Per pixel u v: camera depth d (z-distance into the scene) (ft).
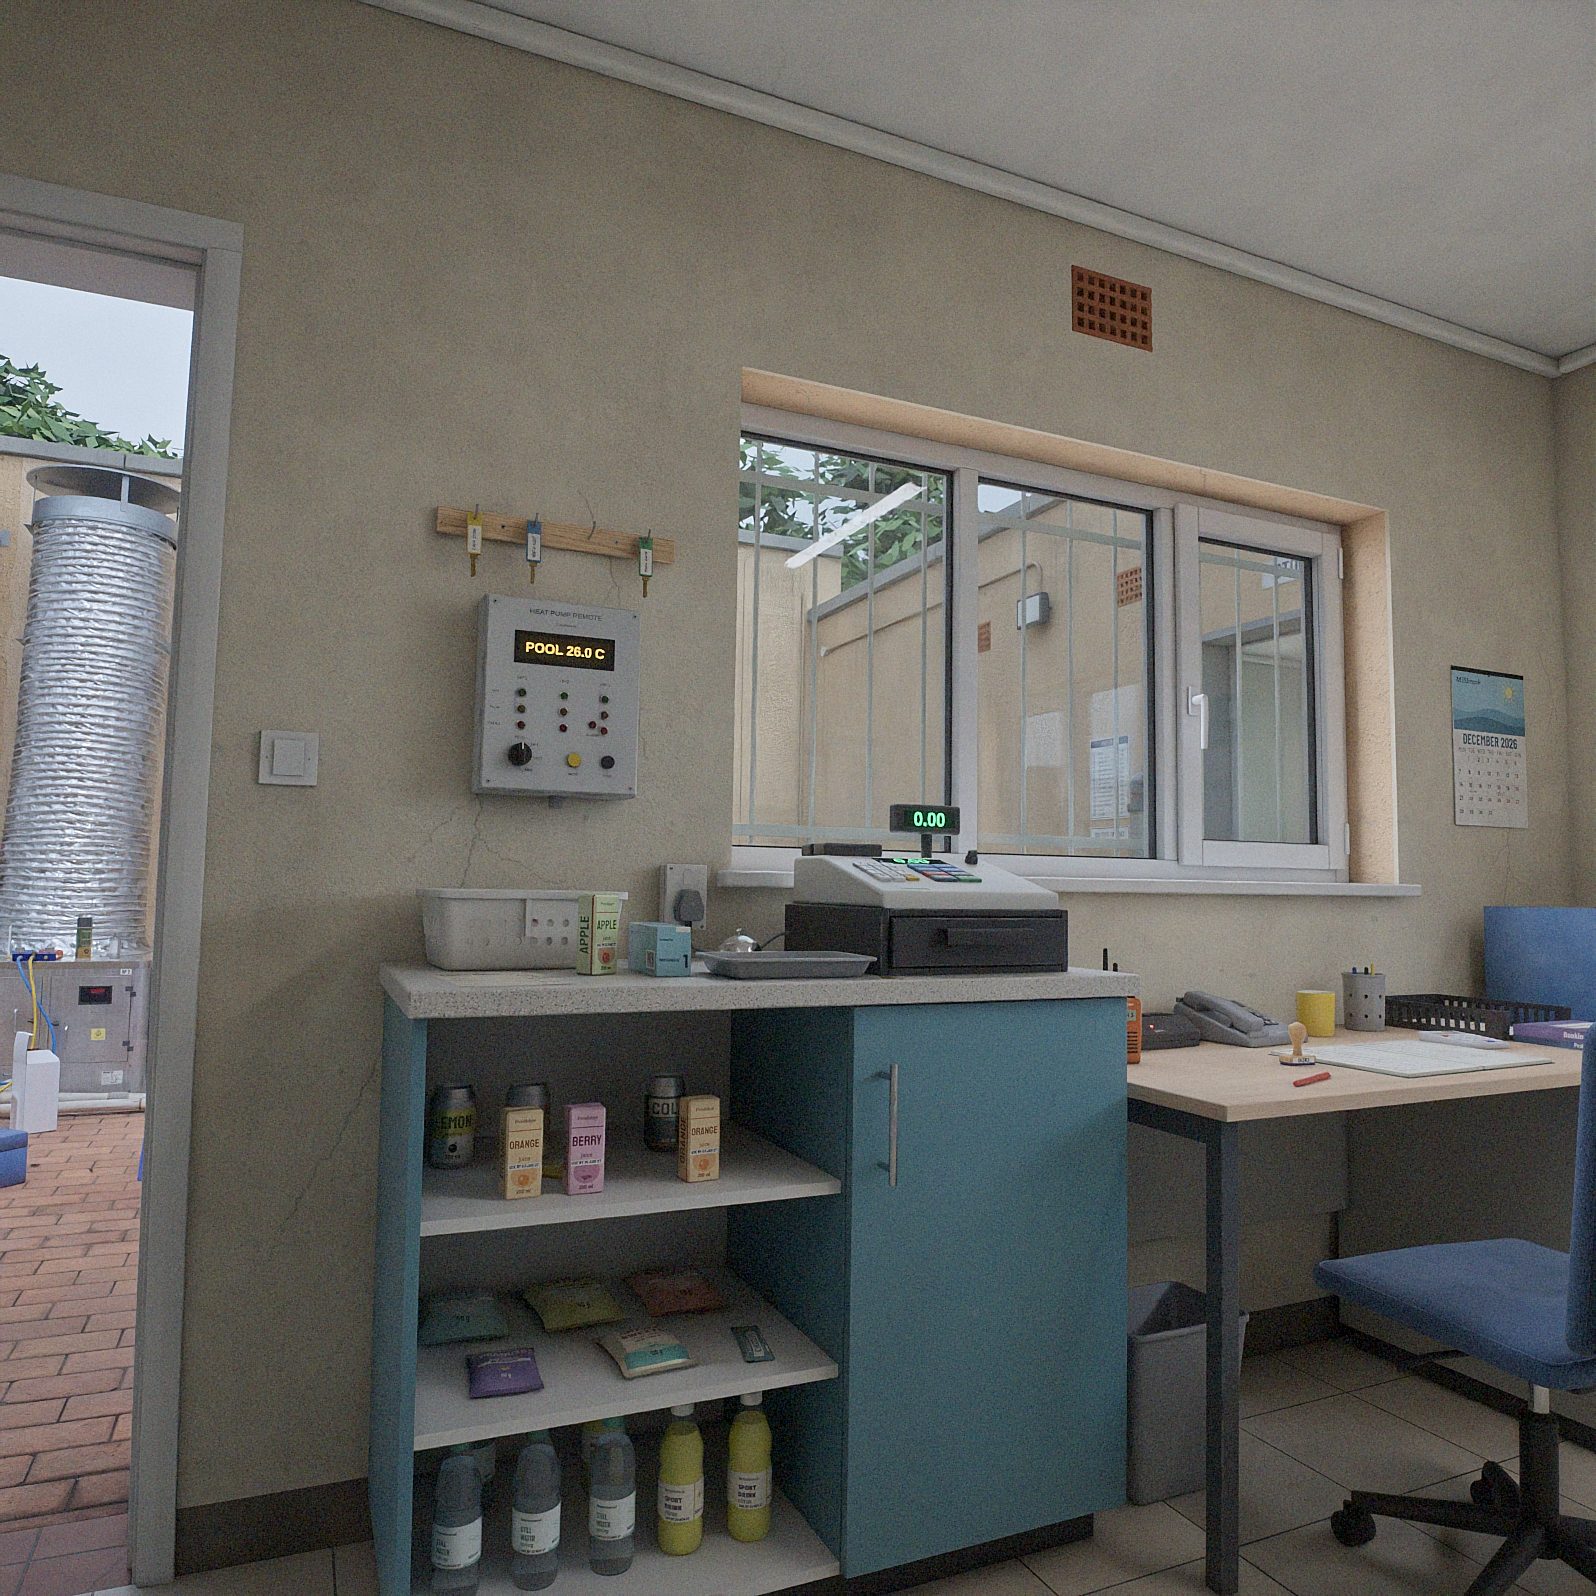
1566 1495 6.306
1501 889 9.747
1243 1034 7.461
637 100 6.867
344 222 6.112
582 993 4.681
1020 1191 5.580
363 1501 5.758
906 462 8.171
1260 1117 5.480
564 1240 6.221
